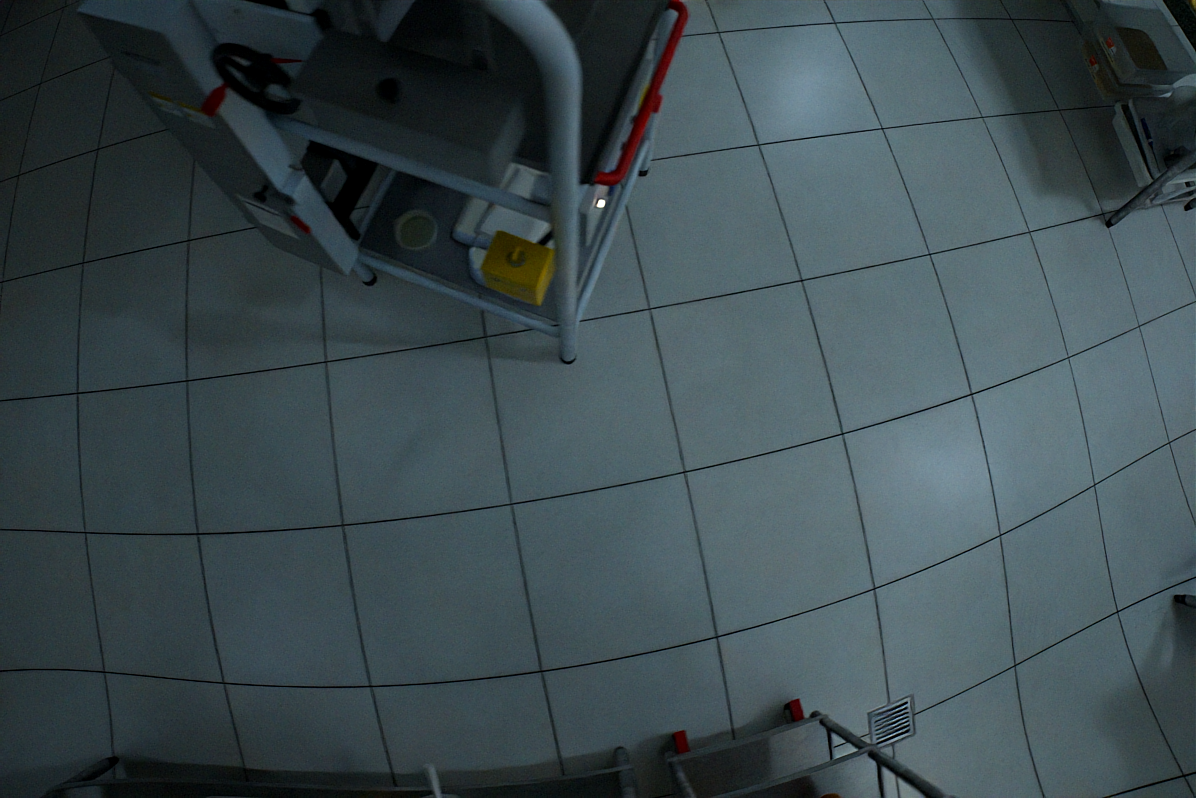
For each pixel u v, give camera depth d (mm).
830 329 1887
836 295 1925
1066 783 1317
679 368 1852
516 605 1618
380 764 1429
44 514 1648
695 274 1953
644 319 1905
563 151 840
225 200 2057
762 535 1677
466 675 1544
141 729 1409
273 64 792
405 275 1733
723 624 1589
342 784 1395
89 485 1698
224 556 1645
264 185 1186
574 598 1625
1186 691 1392
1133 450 1687
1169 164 1795
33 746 1371
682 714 1495
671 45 1213
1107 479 1660
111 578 1590
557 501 1722
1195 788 1308
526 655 1567
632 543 1678
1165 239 1983
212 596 1598
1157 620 1468
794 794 983
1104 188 2065
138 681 1469
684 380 1840
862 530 1669
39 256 1989
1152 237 1987
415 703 1508
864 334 1879
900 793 1341
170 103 994
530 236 1727
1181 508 1595
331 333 1894
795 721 1379
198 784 1196
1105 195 2054
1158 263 1945
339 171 1598
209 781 1211
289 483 1732
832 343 1871
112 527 1653
